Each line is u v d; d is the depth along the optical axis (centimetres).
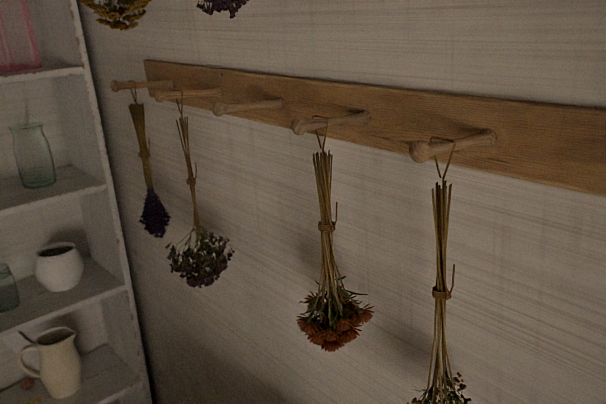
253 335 138.5
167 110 142.6
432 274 87.2
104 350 216.0
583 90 63.0
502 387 82.6
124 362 207.9
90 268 198.6
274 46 102.6
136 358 196.7
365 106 85.8
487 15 69.3
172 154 147.1
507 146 69.3
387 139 84.1
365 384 108.1
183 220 152.6
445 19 73.8
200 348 166.4
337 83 89.6
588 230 66.7
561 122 63.5
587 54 61.8
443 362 74.9
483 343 83.1
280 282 122.3
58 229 200.6
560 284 71.2
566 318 71.8
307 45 95.6
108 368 205.5
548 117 64.5
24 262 196.0
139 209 175.2
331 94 91.0
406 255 90.4
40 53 185.2
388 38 81.8
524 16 65.9
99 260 200.7
